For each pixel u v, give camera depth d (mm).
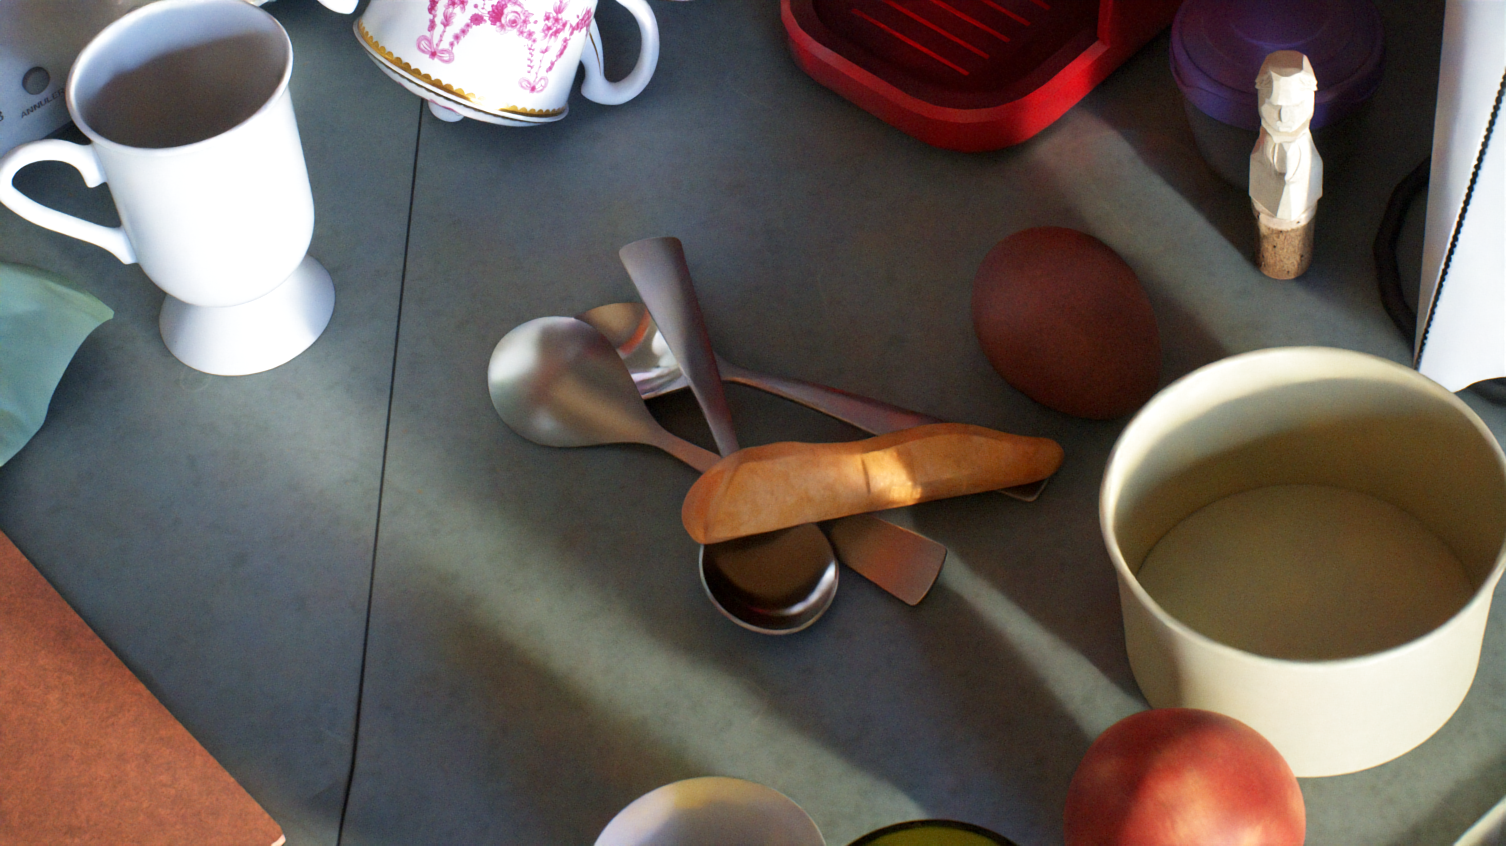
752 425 1182
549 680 1108
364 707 1107
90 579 1162
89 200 1306
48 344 1222
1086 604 1106
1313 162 1172
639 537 1149
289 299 1232
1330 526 1111
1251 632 1082
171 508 1182
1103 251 1152
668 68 1325
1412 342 1169
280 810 1079
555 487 1170
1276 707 1018
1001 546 1129
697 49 1332
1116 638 1094
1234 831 960
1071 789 992
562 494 1168
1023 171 1261
